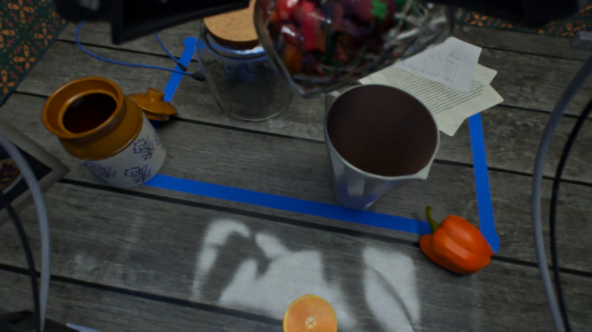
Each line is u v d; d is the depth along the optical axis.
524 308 0.460
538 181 0.263
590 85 0.675
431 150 0.373
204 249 0.492
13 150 0.244
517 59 0.708
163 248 0.491
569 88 0.213
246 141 0.589
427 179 0.558
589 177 0.567
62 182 0.541
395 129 0.447
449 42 0.725
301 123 0.611
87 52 0.686
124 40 0.179
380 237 0.506
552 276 0.483
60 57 0.683
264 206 0.528
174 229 0.506
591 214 0.533
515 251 0.500
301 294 0.463
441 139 0.600
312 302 0.430
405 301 0.461
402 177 0.346
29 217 0.511
